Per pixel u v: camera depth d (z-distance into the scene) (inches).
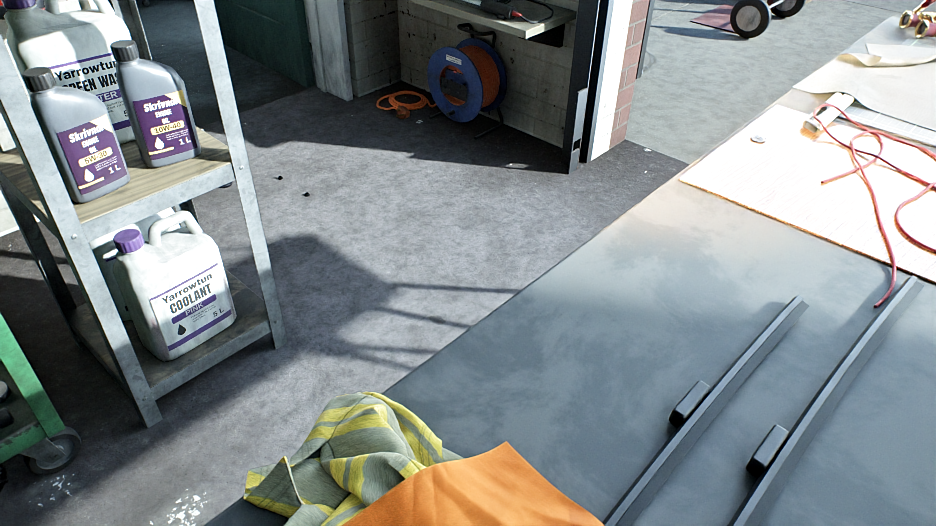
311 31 105.73
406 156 93.63
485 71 94.23
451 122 102.12
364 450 18.97
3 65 37.42
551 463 19.79
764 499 18.54
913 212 30.48
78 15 48.84
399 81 114.08
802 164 33.85
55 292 60.35
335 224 80.34
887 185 32.33
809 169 33.46
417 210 82.94
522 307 25.22
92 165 45.50
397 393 21.83
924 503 18.90
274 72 116.47
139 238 51.32
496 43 95.74
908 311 25.32
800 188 32.01
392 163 92.04
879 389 22.23
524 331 24.20
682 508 18.68
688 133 100.21
